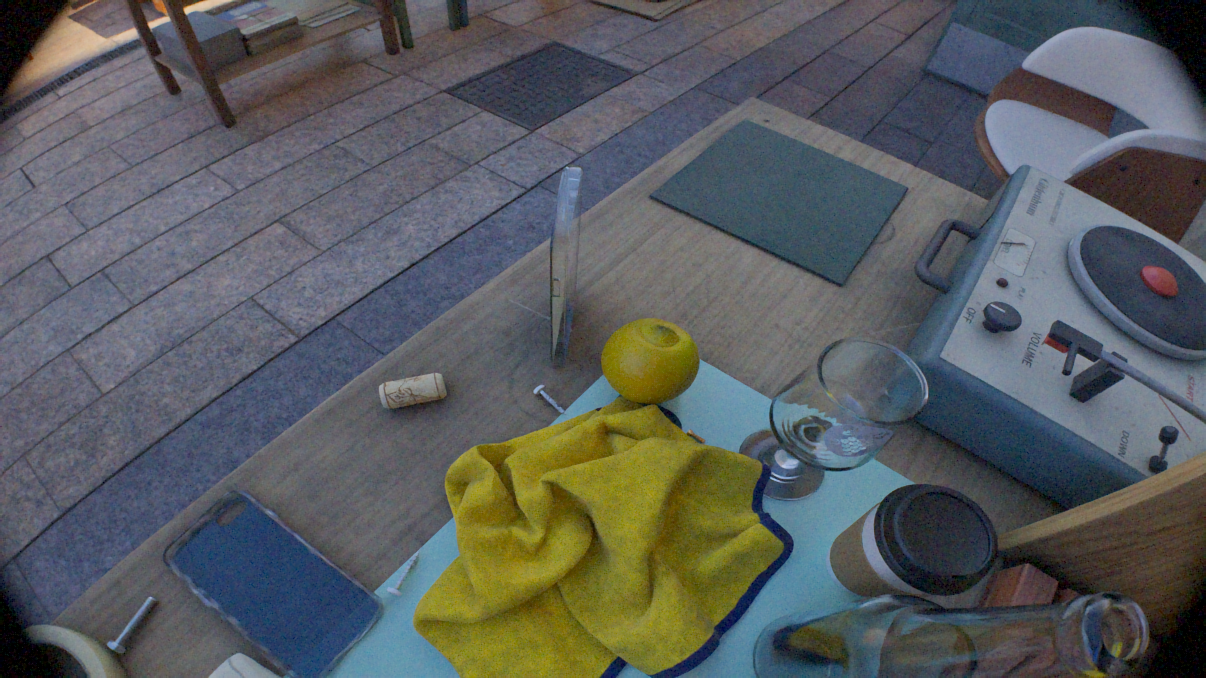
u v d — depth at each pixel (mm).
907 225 578
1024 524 387
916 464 412
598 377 439
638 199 569
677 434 398
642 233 540
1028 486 406
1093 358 336
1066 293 426
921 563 261
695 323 478
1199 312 407
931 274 465
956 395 379
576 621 330
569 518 350
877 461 410
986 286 422
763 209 568
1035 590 322
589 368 443
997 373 372
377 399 413
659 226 547
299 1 2031
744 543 347
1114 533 286
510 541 338
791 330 481
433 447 394
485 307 472
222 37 1654
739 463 377
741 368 453
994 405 364
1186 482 234
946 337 389
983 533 275
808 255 532
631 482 344
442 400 417
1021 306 412
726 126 662
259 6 1856
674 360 377
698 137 643
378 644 315
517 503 368
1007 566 367
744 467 378
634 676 316
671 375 378
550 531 340
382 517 362
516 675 299
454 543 355
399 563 346
